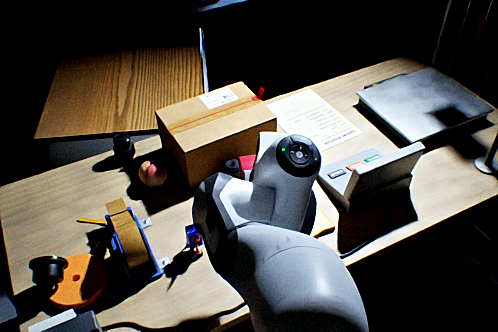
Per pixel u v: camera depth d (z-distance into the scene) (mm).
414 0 4157
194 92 1906
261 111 1439
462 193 1391
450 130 1554
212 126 1394
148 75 1997
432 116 1562
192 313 1138
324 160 1501
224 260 539
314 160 701
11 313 2108
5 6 2695
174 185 1438
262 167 747
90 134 1734
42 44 2521
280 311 403
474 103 1607
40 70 2581
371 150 1502
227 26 2907
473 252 2287
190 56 2097
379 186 1346
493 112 1654
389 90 1669
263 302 432
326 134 1585
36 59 2535
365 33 3773
